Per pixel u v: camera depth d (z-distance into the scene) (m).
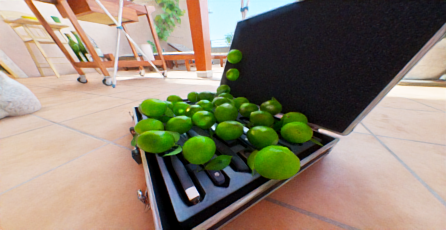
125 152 0.308
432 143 0.317
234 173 0.193
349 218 0.174
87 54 1.085
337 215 0.177
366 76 0.228
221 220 0.145
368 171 0.244
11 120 0.491
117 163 0.275
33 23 1.481
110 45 2.608
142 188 0.220
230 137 0.243
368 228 0.163
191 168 0.217
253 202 0.180
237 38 0.475
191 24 1.238
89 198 0.206
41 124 0.455
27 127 0.436
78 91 0.948
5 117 0.519
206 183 0.179
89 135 0.381
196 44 1.339
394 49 0.203
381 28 0.211
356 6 0.232
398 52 0.200
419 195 0.201
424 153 0.286
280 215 0.179
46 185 0.229
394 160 0.268
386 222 0.169
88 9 0.918
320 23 0.275
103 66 1.053
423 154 0.283
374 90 0.222
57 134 0.390
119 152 0.308
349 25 0.240
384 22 0.208
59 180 0.238
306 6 0.293
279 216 0.178
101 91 0.933
